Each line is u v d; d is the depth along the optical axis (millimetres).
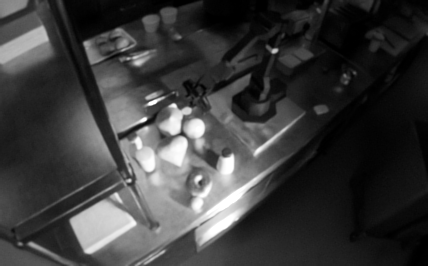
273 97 1150
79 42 270
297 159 1399
